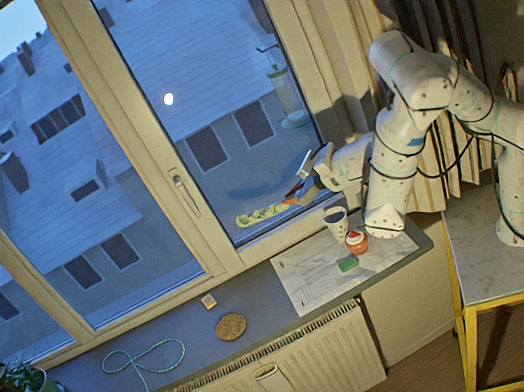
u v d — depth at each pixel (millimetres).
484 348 1764
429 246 1281
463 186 1486
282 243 1489
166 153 1213
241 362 1505
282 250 1525
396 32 784
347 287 1282
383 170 895
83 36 984
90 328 1474
